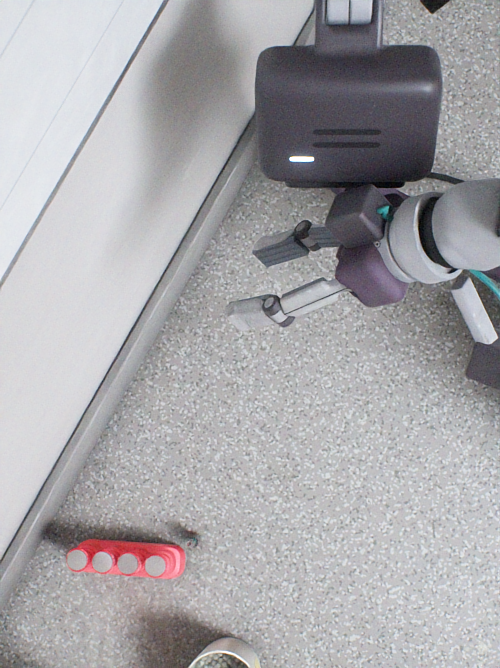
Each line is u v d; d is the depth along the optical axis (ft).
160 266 2.756
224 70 2.384
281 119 1.595
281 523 2.882
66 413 2.612
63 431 2.675
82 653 2.870
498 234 1.495
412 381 2.913
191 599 2.870
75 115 1.601
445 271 1.638
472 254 1.540
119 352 2.792
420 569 2.834
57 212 1.844
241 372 2.954
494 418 2.880
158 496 2.919
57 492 2.802
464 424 2.884
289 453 2.909
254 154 2.978
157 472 2.930
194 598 2.869
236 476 2.911
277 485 2.898
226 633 2.849
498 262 1.541
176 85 2.111
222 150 2.750
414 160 1.641
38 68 1.400
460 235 1.516
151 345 2.978
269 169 1.678
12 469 2.409
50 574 2.910
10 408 2.162
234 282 2.995
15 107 1.394
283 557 2.867
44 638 2.885
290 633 2.835
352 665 2.810
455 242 1.529
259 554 2.874
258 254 1.971
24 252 1.793
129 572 2.653
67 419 2.652
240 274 2.997
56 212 1.839
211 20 2.111
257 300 1.844
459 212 1.526
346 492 2.881
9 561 2.728
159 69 1.966
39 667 2.874
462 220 1.517
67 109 1.561
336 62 1.567
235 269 3.001
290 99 1.565
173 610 2.869
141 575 2.777
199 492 2.912
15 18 1.272
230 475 2.913
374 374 2.924
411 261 1.594
